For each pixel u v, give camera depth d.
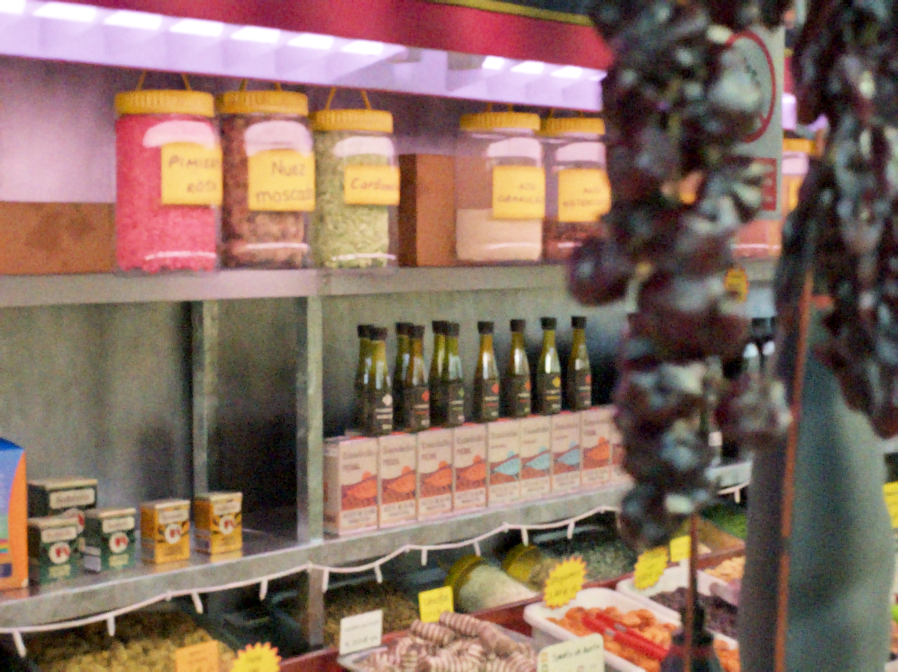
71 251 2.294
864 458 1.282
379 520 2.700
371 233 2.257
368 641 2.559
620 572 3.335
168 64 1.855
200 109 2.019
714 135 0.830
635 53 0.828
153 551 2.396
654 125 0.853
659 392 0.847
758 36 2.444
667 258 0.837
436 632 2.495
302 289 2.507
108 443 2.646
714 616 2.982
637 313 0.863
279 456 2.905
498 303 3.325
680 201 0.851
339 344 3.001
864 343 1.013
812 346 1.285
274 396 2.890
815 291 1.303
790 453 1.250
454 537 2.790
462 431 2.839
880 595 1.298
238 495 2.500
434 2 1.946
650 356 0.853
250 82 2.818
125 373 2.665
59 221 2.276
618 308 3.644
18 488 2.223
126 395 2.668
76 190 2.580
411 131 3.116
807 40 0.998
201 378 2.736
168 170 1.990
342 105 2.980
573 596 2.893
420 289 2.700
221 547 2.479
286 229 2.140
